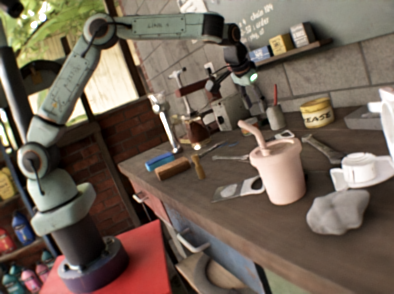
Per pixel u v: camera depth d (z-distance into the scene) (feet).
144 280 1.641
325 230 1.019
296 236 1.114
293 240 1.096
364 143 1.725
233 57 1.968
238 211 1.537
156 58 6.975
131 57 7.903
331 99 3.037
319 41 2.516
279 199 1.414
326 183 1.446
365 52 2.409
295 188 1.382
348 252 0.882
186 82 6.073
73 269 1.730
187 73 5.853
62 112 1.661
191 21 1.706
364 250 0.851
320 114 2.431
